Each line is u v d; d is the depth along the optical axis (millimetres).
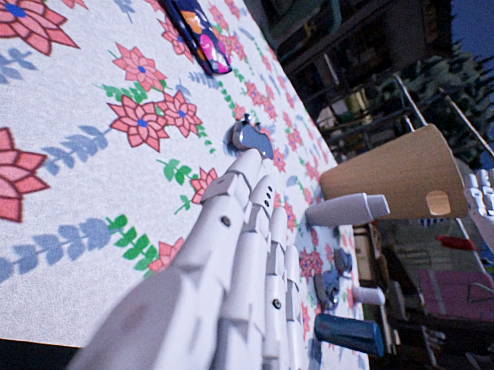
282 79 593
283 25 1139
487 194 297
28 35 149
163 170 207
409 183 440
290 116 561
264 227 78
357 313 559
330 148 3503
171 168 215
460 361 3041
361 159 544
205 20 304
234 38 417
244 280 52
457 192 392
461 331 3240
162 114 225
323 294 386
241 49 429
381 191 481
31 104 140
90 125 166
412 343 3510
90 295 138
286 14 1104
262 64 501
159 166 205
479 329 3129
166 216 196
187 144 241
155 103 221
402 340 3611
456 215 431
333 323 341
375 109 3073
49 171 138
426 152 422
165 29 265
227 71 354
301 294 354
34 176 132
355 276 639
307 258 410
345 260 522
